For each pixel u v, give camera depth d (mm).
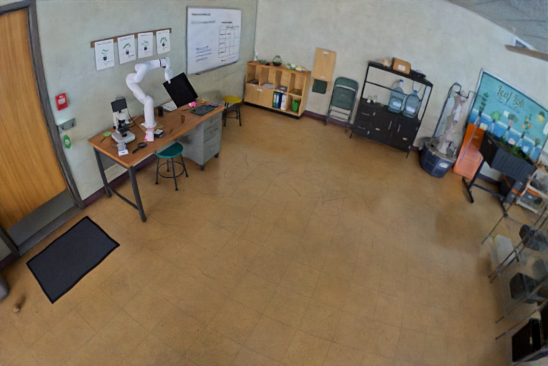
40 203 1932
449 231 2110
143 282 1735
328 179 3042
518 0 798
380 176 3120
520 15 1016
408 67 3061
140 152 2019
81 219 2213
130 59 2336
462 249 1831
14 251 1581
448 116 2879
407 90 3488
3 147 1463
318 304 1613
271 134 4014
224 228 2320
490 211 2276
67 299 1441
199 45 3251
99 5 1763
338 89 4158
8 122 1460
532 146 2027
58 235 1982
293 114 4557
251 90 4803
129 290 1649
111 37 2025
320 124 4481
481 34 2171
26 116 1610
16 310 1151
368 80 3841
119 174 2741
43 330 1134
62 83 1756
